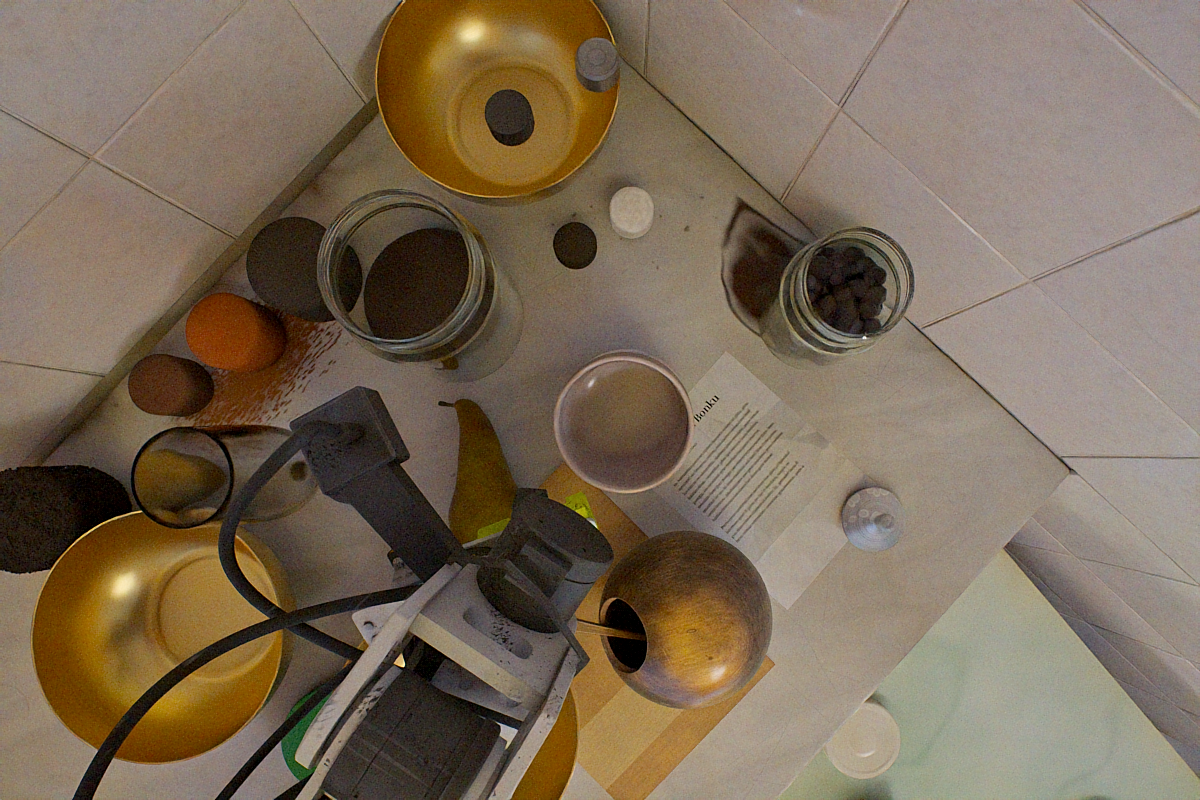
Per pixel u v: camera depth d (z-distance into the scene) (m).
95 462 0.562
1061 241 0.357
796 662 0.558
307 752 0.266
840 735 0.703
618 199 0.533
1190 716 0.837
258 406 0.564
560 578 0.314
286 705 0.555
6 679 0.555
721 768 0.555
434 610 0.302
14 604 0.557
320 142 0.548
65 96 0.365
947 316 0.508
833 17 0.351
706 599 0.454
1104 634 0.832
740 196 0.571
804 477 0.563
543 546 0.321
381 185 0.571
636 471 0.497
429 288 0.479
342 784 0.262
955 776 0.719
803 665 0.558
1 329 0.440
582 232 0.540
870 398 0.566
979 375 0.541
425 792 0.261
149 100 0.406
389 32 0.506
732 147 0.545
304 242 0.503
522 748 0.273
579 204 0.571
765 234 0.570
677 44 0.484
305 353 0.565
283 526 0.560
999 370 0.512
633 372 0.506
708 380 0.566
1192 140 0.262
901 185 0.421
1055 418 0.507
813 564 0.561
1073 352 0.426
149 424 0.563
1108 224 0.325
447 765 0.266
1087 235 0.340
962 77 0.320
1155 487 0.480
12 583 0.558
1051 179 0.329
